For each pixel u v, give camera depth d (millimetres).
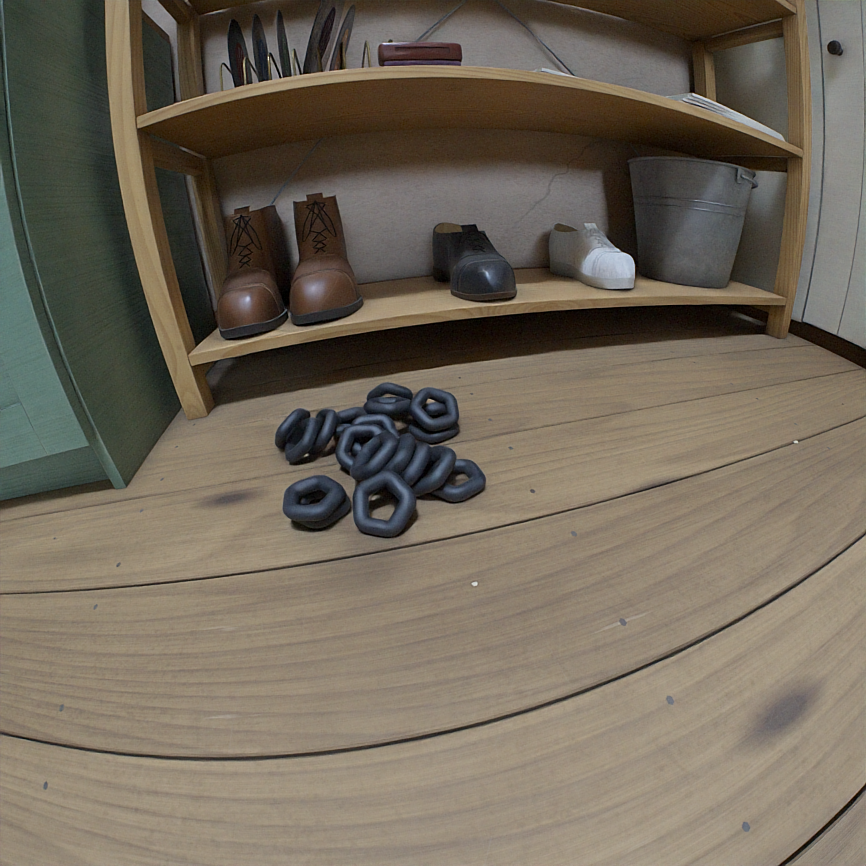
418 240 810
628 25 581
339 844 130
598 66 643
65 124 246
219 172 638
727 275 672
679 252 661
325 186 708
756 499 307
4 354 263
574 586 260
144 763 152
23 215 221
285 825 136
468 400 517
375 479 327
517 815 140
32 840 85
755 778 125
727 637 204
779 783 117
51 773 126
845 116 383
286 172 674
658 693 184
